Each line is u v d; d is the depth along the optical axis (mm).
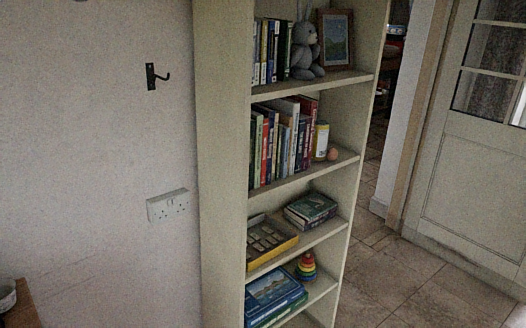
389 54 4844
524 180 2103
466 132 2273
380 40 1273
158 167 1197
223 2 932
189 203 1287
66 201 1039
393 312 2162
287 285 1559
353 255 2613
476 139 2238
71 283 1139
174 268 1401
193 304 1545
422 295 2295
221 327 1437
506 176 2171
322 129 1311
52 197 1009
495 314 2185
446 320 2127
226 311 1366
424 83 2448
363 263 2540
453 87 2268
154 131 1142
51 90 916
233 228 1174
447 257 2574
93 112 1001
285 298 1497
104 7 928
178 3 1049
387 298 2258
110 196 1122
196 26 1055
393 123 2798
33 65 873
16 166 924
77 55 927
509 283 2293
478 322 2125
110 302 1261
